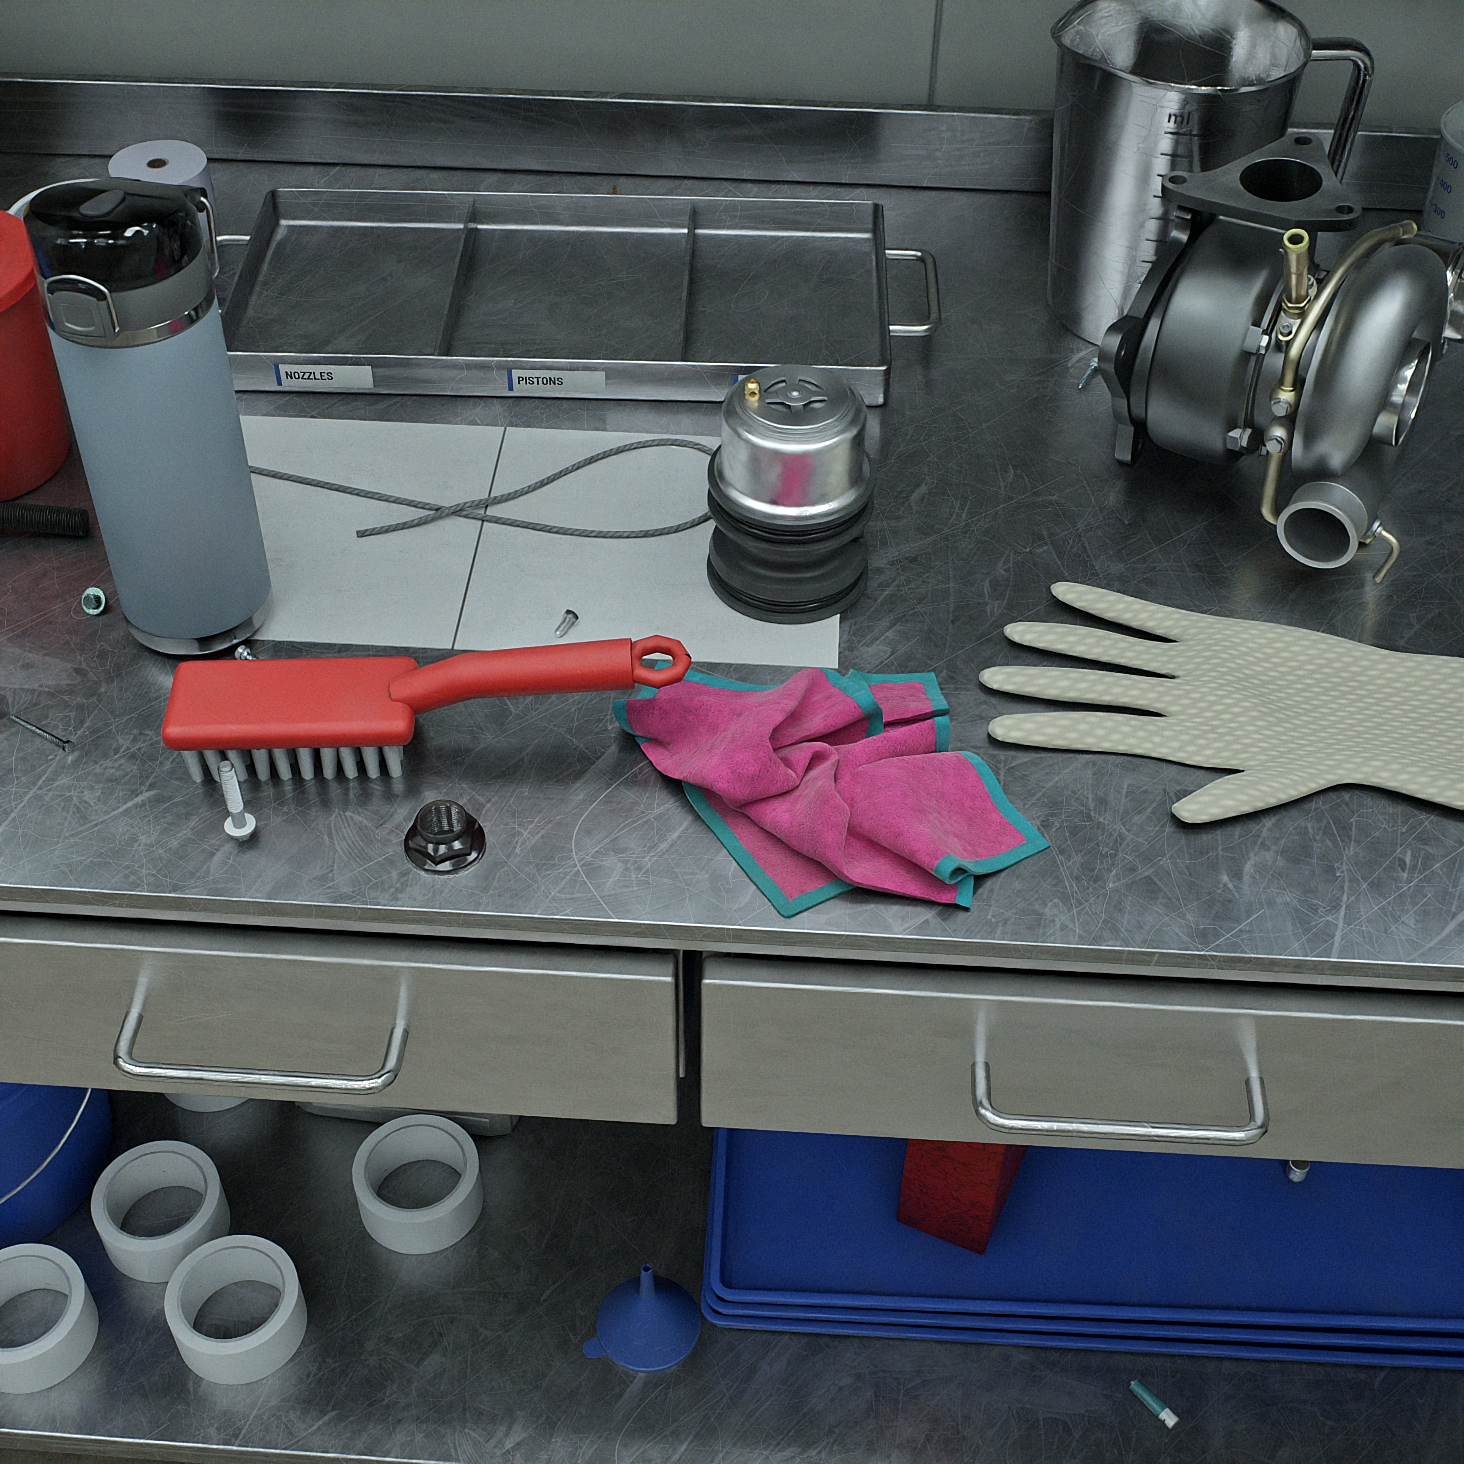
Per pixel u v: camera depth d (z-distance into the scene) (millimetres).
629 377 1194
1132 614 1054
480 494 1140
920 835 919
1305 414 1037
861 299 1286
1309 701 1017
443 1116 1606
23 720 1002
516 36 1387
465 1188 1535
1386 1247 1501
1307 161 1104
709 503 1051
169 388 915
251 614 1033
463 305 1276
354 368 1194
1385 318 999
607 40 1385
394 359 1189
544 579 1087
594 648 951
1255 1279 1481
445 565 1095
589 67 1400
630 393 1202
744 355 1239
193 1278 1487
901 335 1228
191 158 1302
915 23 1361
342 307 1274
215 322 925
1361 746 991
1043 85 1388
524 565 1095
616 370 1191
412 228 1343
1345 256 1038
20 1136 1446
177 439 935
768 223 1337
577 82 1409
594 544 1109
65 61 1420
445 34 1389
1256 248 1056
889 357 1192
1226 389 1052
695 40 1380
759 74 1396
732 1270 1483
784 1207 1522
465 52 1398
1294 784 969
